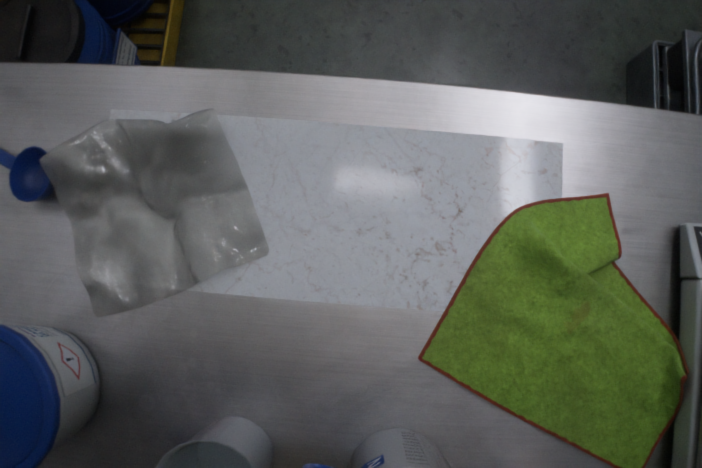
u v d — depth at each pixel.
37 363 0.568
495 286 0.730
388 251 0.736
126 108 0.752
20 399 0.567
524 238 0.724
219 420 0.686
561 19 1.710
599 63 1.698
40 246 0.734
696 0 1.725
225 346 0.724
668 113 0.759
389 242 0.737
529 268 0.730
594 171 0.750
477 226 0.740
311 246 0.736
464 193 0.744
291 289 0.731
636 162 0.752
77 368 0.653
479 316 0.727
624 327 0.722
